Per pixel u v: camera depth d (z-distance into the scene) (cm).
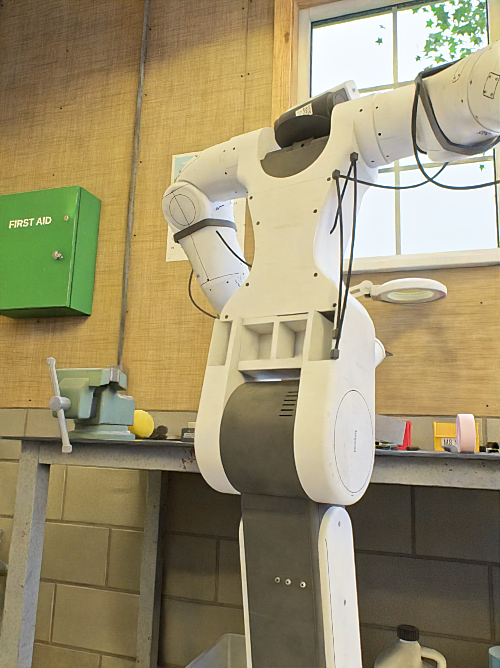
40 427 211.1
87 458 122.7
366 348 76.2
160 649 180.4
